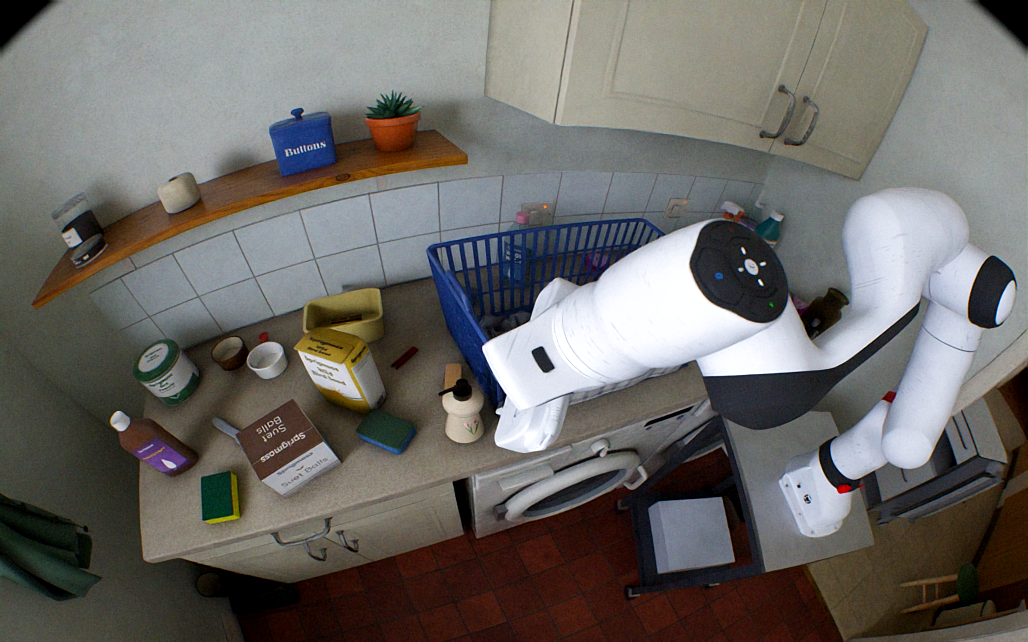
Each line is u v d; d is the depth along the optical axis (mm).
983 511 1687
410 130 516
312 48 368
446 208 829
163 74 261
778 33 287
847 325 263
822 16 221
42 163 226
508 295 987
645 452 1234
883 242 229
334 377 656
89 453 763
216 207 440
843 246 288
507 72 477
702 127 497
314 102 478
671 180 943
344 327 794
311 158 486
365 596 1360
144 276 603
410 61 468
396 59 454
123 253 397
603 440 904
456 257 982
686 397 853
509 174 799
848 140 548
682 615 1392
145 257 574
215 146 461
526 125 687
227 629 1117
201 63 287
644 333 219
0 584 270
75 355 635
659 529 1305
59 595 414
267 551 826
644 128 484
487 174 785
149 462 574
